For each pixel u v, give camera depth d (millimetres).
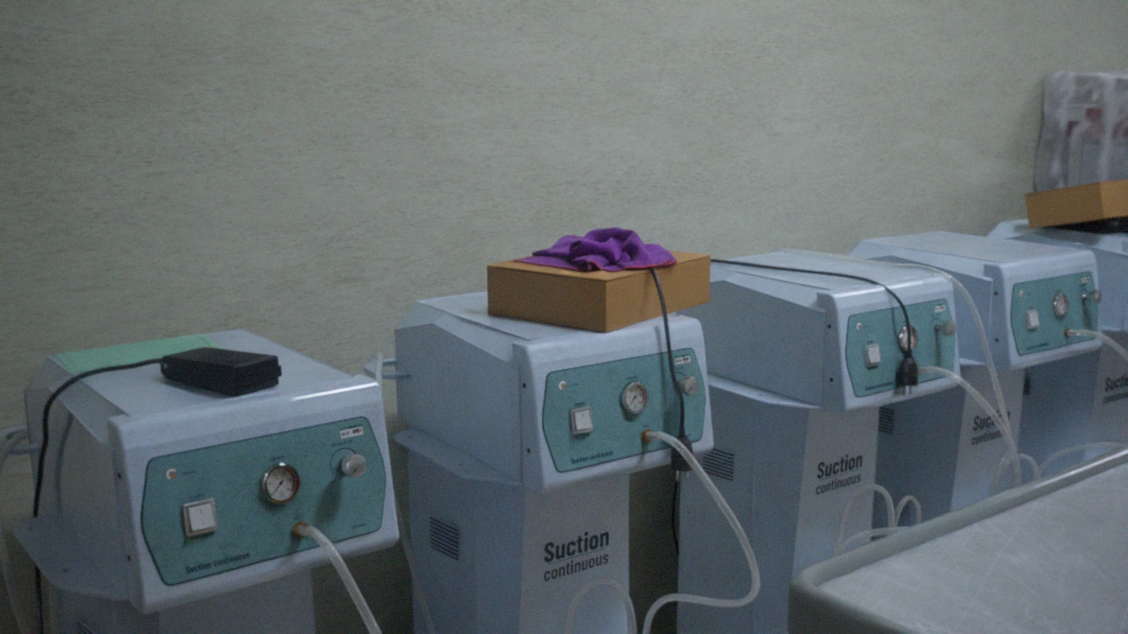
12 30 1689
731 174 2621
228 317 1957
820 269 2292
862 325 2077
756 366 2220
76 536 1491
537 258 1905
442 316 1891
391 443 2192
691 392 1777
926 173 3055
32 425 1611
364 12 2018
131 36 1790
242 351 1482
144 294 1866
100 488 1367
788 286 2156
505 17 2193
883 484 2704
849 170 2866
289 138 1972
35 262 1759
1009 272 2355
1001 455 2652
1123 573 667
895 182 2983
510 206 2270
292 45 1949
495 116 2215
